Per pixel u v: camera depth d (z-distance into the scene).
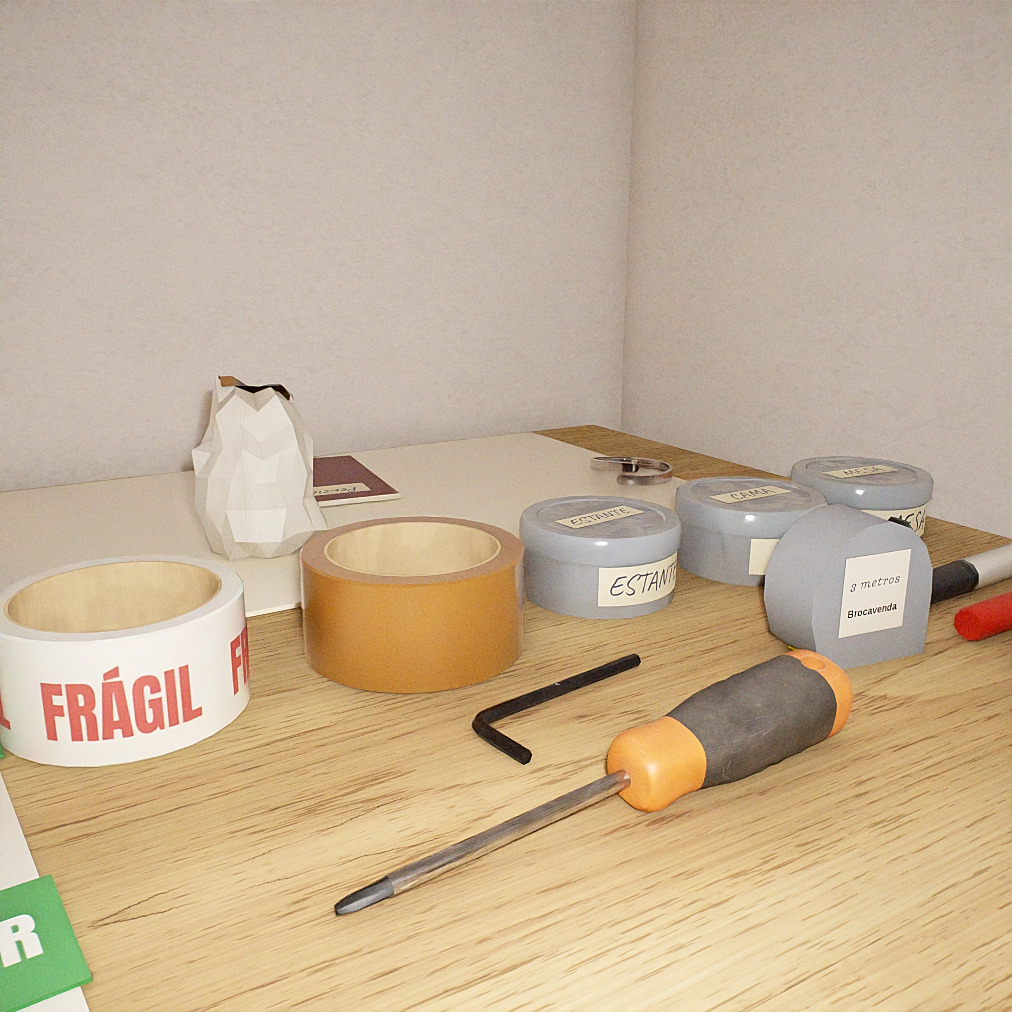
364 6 0.788
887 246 0.721
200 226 0.760
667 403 0.957
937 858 0.296
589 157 0.931
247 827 0.309
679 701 0.395
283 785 0.333
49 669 0.333
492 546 0.448
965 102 0.655
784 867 0.291
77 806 0.320
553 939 0.261
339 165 0.807
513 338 0.933
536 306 0.938
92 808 0.319
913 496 0.575
